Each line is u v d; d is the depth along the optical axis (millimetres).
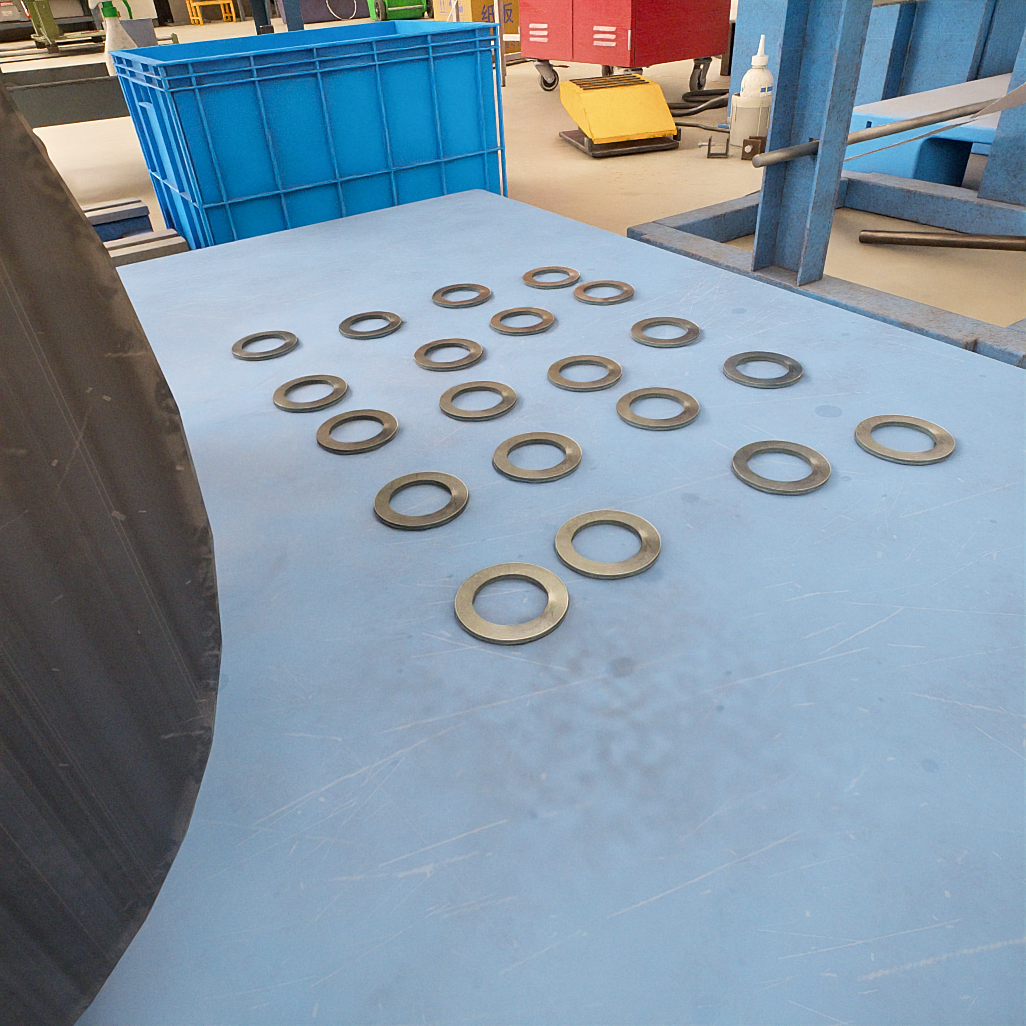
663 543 414
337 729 326
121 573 147
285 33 1382
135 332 128
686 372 578
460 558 415
